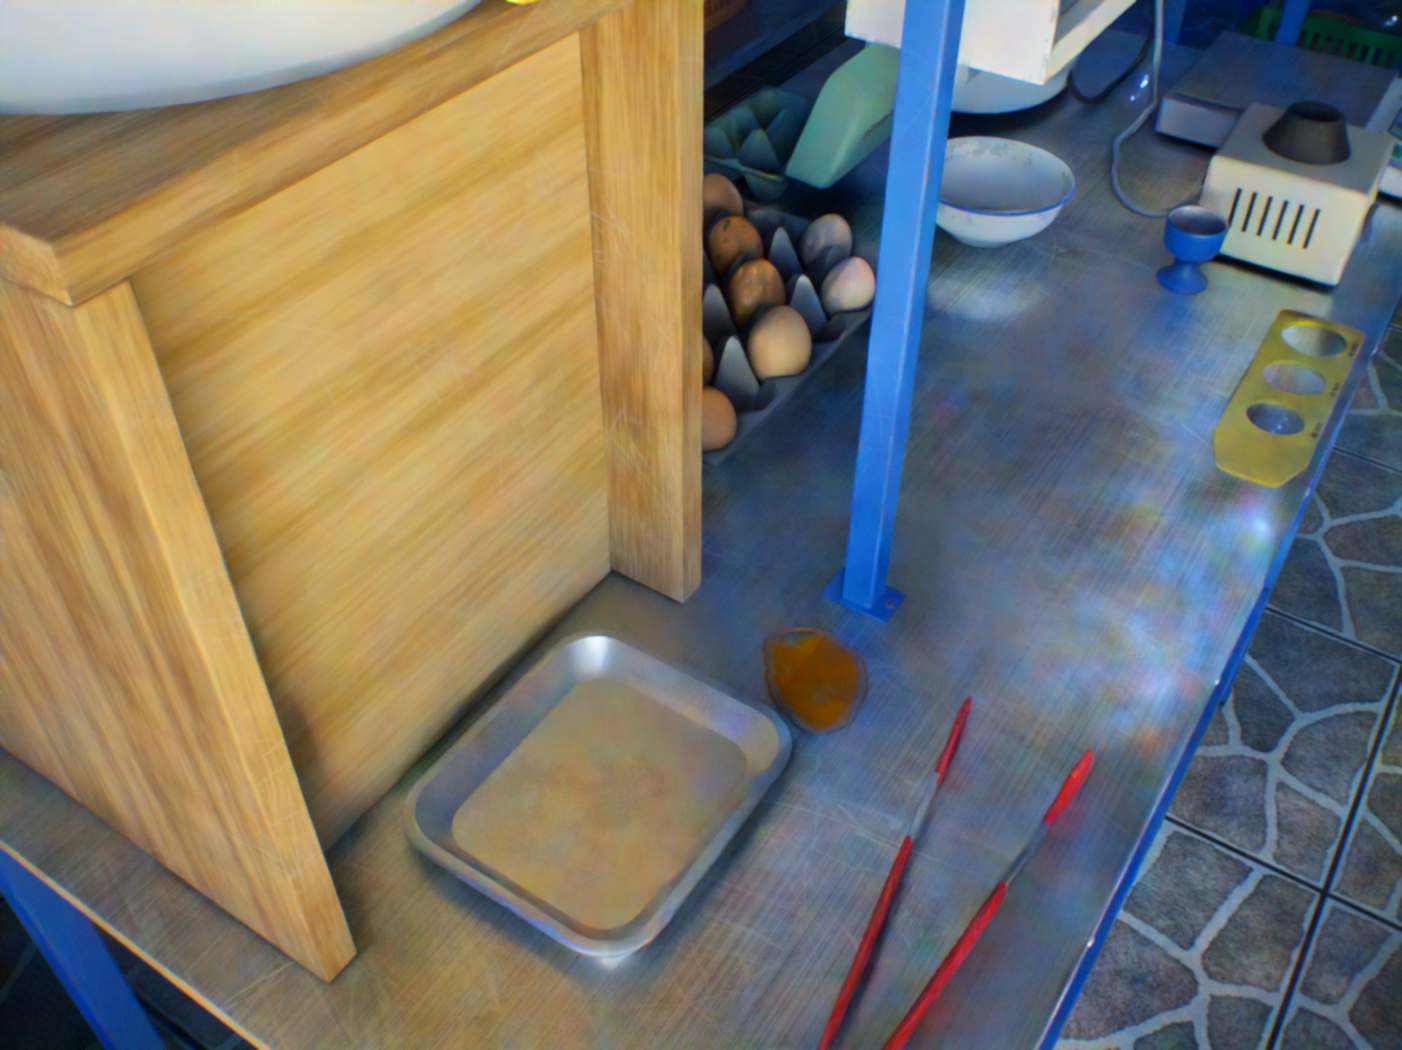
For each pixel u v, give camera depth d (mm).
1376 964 1537
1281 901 1600
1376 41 2730
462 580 661
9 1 367
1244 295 1028
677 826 661
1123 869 646
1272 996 1508
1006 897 633
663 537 750
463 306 578
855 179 1163
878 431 686
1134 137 1227
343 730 623
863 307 968
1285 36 1300
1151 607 777
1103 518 835
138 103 395
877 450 694
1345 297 1027
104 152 376
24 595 520
